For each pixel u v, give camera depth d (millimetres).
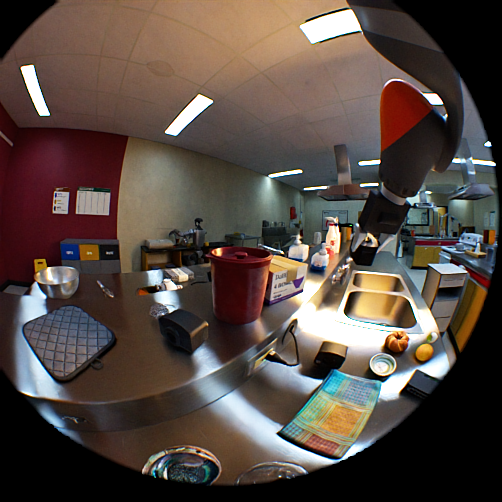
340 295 636
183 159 2996
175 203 2914
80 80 726
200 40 699
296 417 93
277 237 4450
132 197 2377
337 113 1406
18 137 714
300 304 402
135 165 2381
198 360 200
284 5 290
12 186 800
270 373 256
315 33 468
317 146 2447
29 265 1030
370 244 260
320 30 420
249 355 234
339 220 5626
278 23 474
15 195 868
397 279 610
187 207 3084
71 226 1670
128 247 2324
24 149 887
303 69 906
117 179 2188
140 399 88
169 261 2802
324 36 463
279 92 1315
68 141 1509
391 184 162
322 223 6244
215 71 1084
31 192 1122
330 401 106
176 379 146
